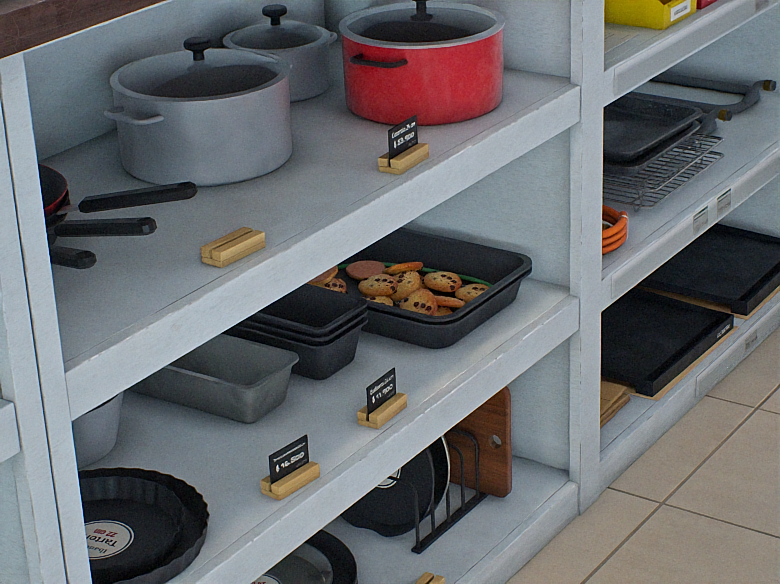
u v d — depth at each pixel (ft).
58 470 6.039
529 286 9.336
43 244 5.753
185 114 7.437
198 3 8.694
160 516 7.285
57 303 6.523
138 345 6.276
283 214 7.262
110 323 6.342
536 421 9.776
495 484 9.475
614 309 11.528
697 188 10.562
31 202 5.667
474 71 8.179
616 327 11.276
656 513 9.728
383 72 8.147
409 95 8.151
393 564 8.975
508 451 9.351
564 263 9.273
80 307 6.482
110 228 6.518
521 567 9.272
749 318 11.492
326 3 9.554
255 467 7.676
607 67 8.965
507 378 8.697
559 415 9.666
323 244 7.119
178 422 8.087
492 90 8.320
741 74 12.303
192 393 8.130
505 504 9.471
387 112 8.225
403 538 9.198
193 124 7.456
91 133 8.242
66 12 5.442
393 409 8.035
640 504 9.823
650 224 10.067
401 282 9.168
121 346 6.199
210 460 7.749
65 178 7.765
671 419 10.589
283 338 8.336
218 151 7.521
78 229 6.622
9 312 5.685
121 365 6.220
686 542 9.446
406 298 8.907
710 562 9.260
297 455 7.504
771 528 9.541
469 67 8.153
